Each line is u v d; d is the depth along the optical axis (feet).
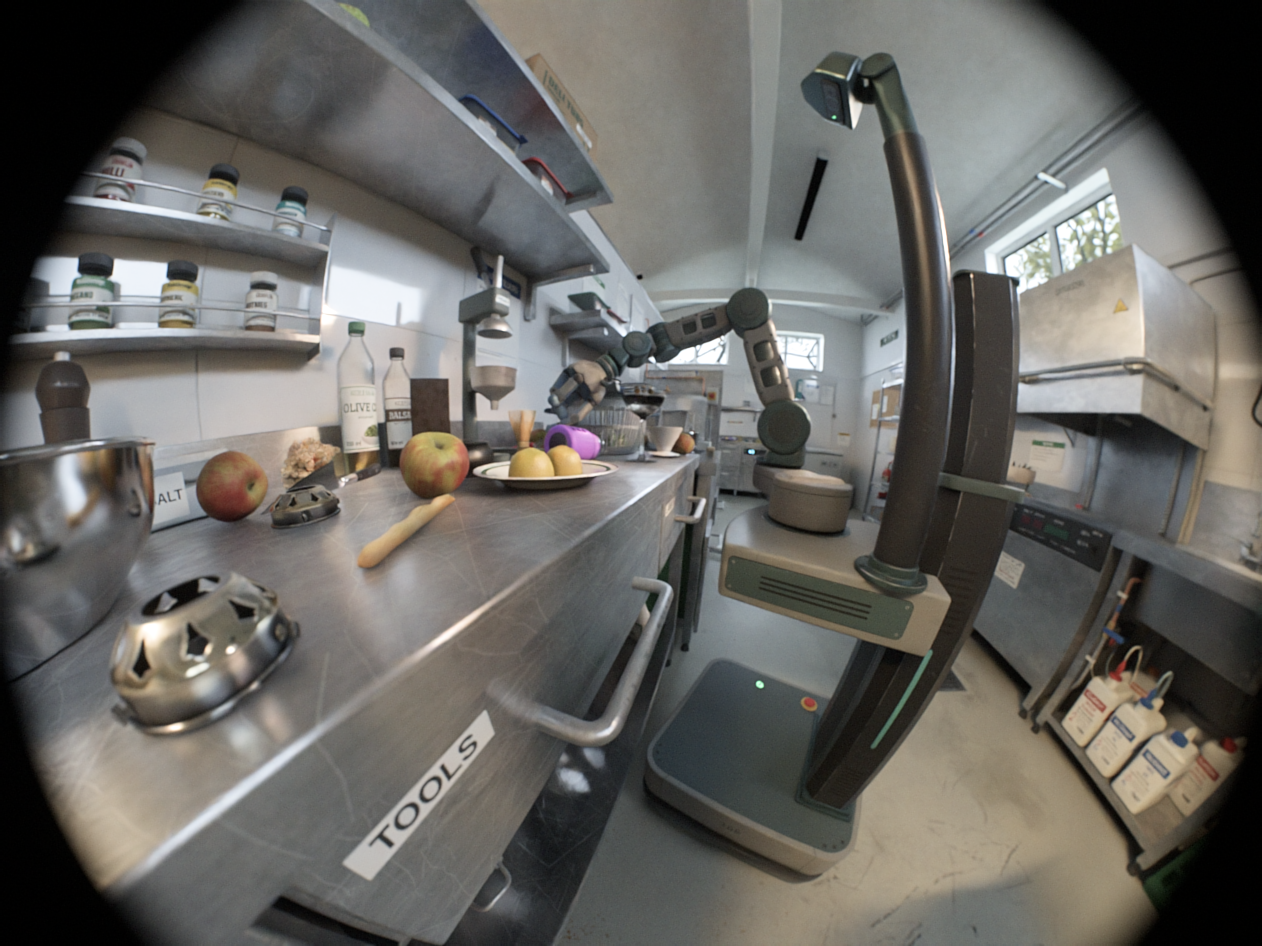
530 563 0.478
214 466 0.418
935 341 0.625
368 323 1.431
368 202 1.058
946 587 0.871
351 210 0.986
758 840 1.276
